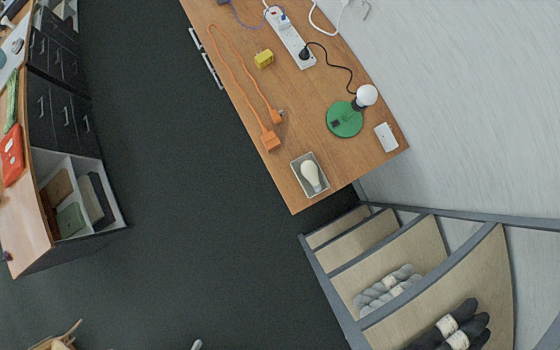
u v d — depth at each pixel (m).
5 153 0.760
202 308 1.659
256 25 0.850
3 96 0.824
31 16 0.861
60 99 1.251
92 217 1.404
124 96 1.740
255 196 1.711
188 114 1.737
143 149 1.718
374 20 0.624
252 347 1.645
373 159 0.827
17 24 0.838
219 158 1.722
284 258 1.691
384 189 1.255
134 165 1.711
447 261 0.480
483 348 0.438
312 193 0.816
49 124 1.076
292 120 0.830
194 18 0.850
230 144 1.728
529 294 0.393
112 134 1.721
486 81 0.376
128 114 1.732
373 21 0.632
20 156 0.769
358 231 1.190
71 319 1.611
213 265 1.680
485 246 0.456
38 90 1.002
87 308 1.628
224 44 0.844
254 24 0.850
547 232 0.316
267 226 1.701
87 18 1.789
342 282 0.802
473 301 0.414
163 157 1.717
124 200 1.695
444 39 0.428
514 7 0.206
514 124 0.348
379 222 1.194
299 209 0.815
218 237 1.692
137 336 1.628
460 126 0.531
